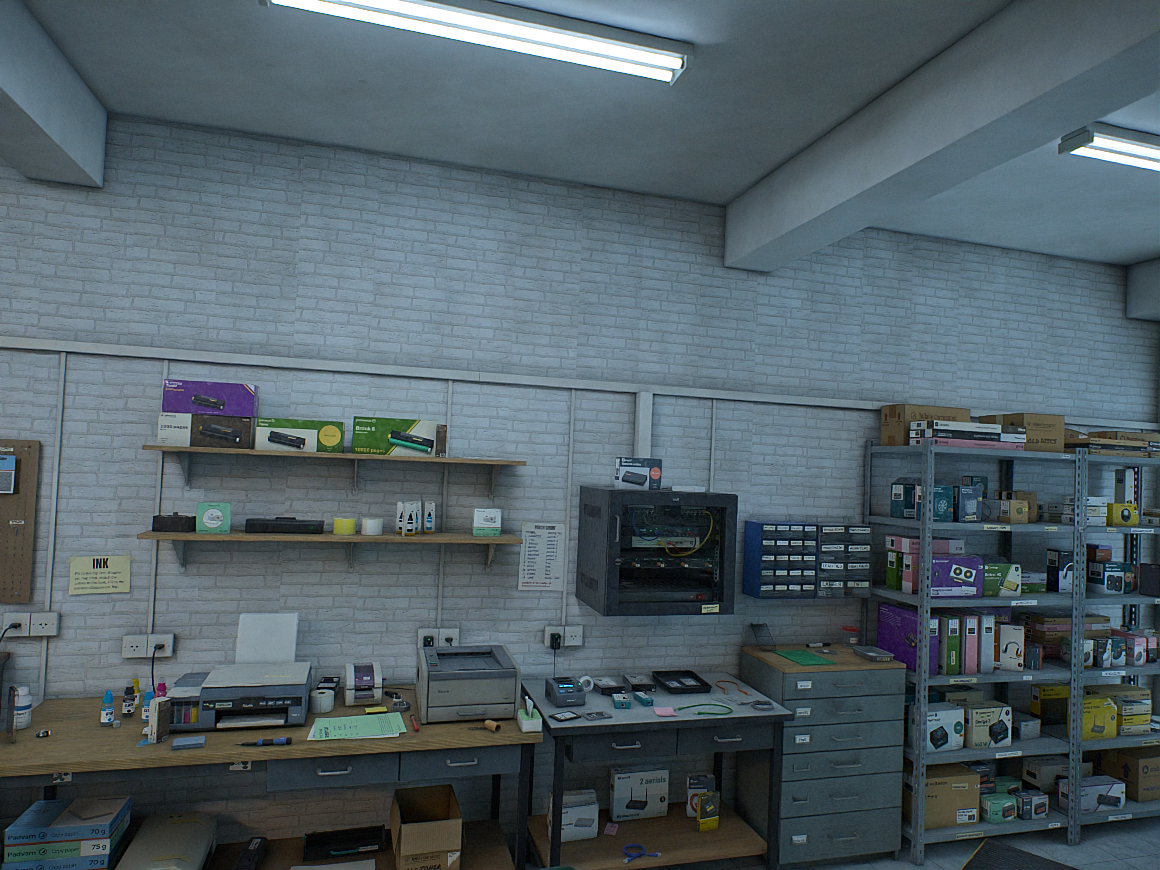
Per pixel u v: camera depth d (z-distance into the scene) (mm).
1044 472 4098
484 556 3231
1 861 2718
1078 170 3020
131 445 2861
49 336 2792
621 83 2487
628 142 2937
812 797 3191
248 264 2989
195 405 2788
